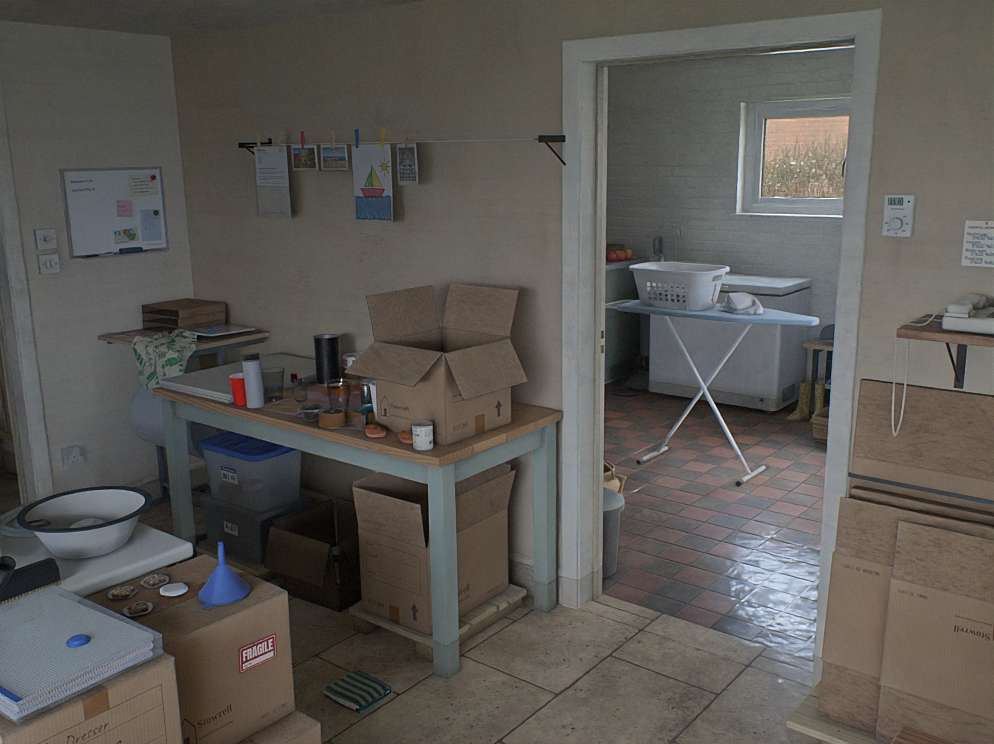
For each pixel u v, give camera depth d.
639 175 7.148
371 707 3.036
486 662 3.295
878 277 2.749
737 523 4.471
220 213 4.605
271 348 4.555
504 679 3.188
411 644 3.422
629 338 7.215
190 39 4.498
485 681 3.178
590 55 3.181
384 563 3.381
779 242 6.573
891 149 2.664
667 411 6.377
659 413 6.333
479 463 3.212
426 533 3.739
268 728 2.220
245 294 4.602
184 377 3.983
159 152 4.622
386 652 3.371
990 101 2.495
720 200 6.784
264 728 2.220
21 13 3.803
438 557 3.112
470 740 2.865
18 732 1.668
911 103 2.611
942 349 2.678
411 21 3.648
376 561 3.406
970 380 2.648
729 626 3.517
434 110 3.658
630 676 3.196
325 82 3.996
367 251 4.028
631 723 2.937
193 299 4.716
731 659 3.293
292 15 3.920
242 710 2.163
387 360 3.134
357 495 3.373
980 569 2.495
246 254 4.540
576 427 3.501
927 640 2.586
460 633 3.363
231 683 2.130
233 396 3.653
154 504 4.777
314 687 3.160
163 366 4.094
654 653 3.337
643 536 4.342
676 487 4.954
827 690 2.788
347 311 4.174
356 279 4.101
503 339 3.274
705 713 2.984
